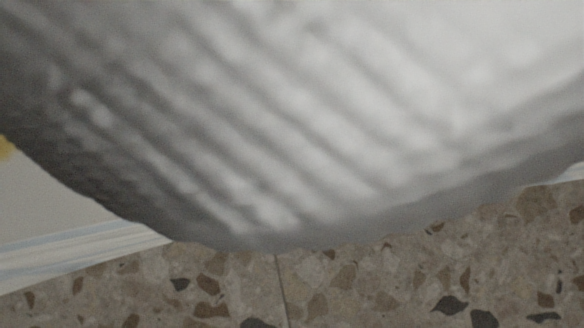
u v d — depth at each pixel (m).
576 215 0.924
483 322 0.936
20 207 0.193
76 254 0.284
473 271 0.937
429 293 0.943
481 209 0.936
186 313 0.975
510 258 0.933
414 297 0.945
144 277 0.981
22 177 0.193
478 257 0.937
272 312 0.963
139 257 0.982
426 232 0.943
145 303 0.981
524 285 0.931
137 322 0.982
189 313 0.975
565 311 0.925
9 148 0.193
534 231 0.930
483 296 0.936
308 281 0.959
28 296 0.997
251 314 0.966
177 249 0.977
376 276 0.950
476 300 0.937
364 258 0.951
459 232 0.939
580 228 0.924
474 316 0.937
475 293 0.937
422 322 0.943
